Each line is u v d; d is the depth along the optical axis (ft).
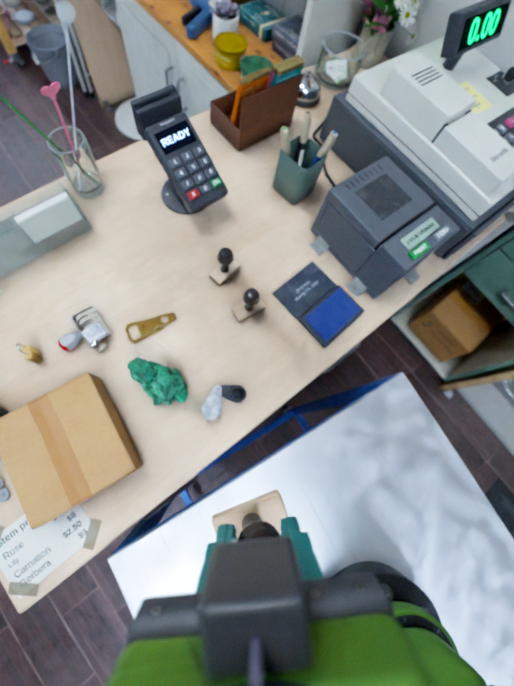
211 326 1.805
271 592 0.290
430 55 1.998
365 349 5.132
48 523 1.443
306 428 4.012
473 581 1.497
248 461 4.456
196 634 0.341
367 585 0.378
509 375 3.831
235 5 2.873
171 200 2.000
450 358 4.602
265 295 1.895
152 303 1.808
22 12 5.806
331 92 2.482
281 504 0.777
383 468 1.613
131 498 1.512
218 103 2.145
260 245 1.992
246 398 1.708
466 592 1.480
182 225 1.977
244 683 0.269
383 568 1.396
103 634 3.700
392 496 1.577
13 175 5.410
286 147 1.804
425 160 1.818
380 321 1.925
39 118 5.835
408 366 5.125
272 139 2.264
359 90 1.882
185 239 1.950
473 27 1.672
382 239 1.638
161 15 3.149
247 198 2.088
